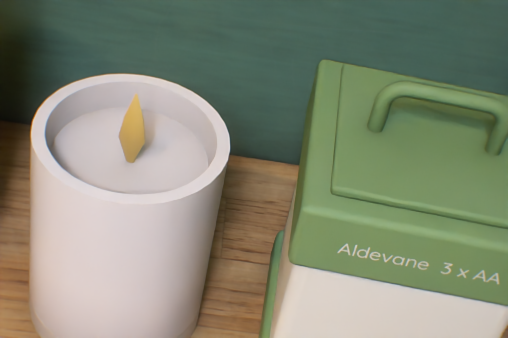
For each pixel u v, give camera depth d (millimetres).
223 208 504
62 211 367
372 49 490
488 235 344
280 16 480
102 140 397
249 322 453
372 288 366
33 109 526
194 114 404
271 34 487
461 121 381
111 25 488
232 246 486
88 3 480
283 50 493
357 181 347
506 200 352
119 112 410
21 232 471
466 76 498
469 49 488
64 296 397
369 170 352
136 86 407
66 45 497
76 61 503
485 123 383
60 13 485
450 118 381
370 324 379
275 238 470
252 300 463
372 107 379
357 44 489
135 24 487
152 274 384
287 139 531
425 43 486
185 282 402
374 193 344
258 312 459
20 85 515
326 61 404
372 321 378
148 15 483
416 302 368
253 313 458
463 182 355
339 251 350
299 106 516
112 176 383
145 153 396
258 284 471
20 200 486
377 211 344
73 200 360
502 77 498
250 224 499
